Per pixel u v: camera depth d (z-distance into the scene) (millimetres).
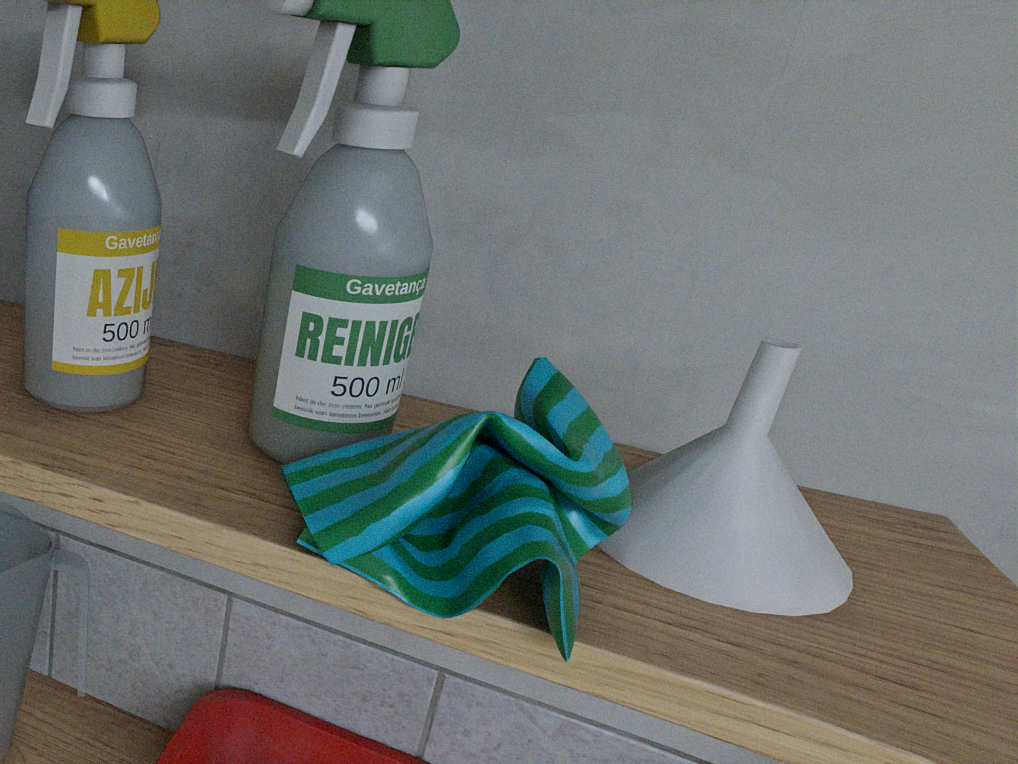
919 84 419
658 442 509
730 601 372
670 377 496
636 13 451
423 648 622
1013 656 363
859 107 427
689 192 464
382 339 427
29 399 521
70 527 740
